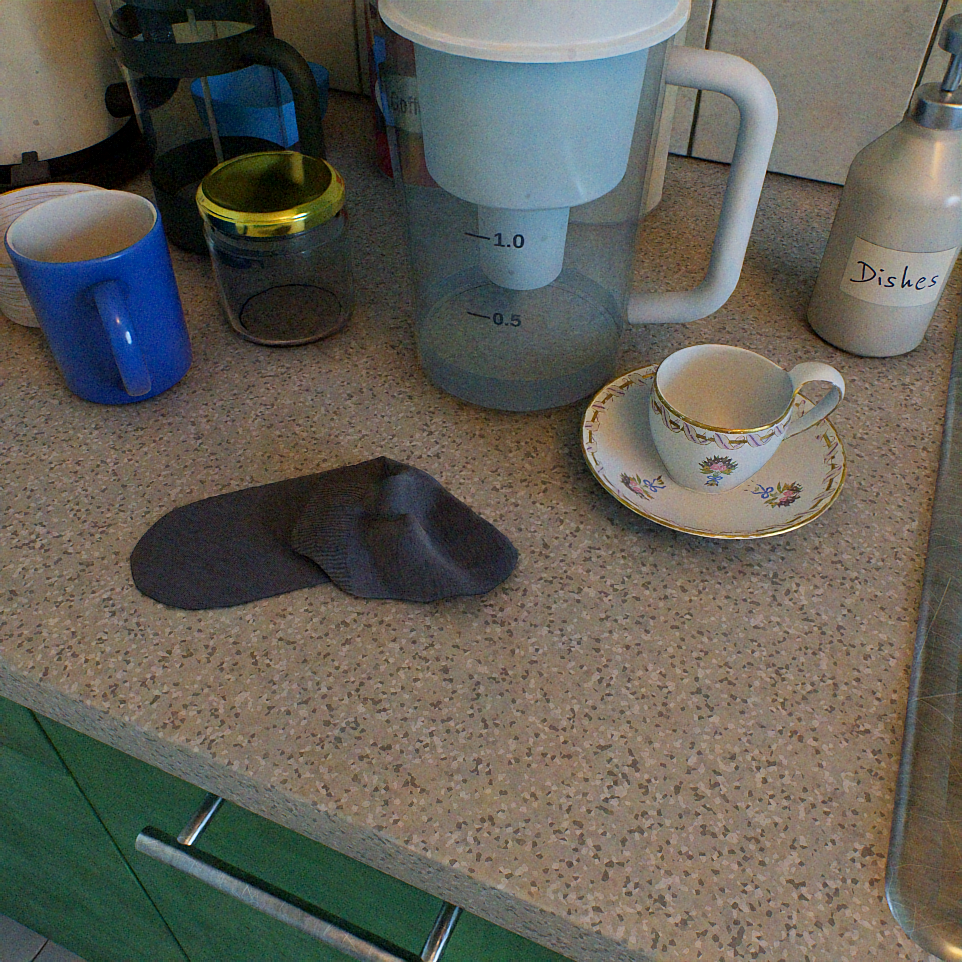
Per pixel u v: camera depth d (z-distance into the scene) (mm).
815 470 469
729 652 413
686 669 407
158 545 455
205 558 449
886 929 329
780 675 404
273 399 538
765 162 443
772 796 365
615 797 365
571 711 392
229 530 462
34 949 1171
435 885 365
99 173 701
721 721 388
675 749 379
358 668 407
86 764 535
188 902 656
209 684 402
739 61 417
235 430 519
